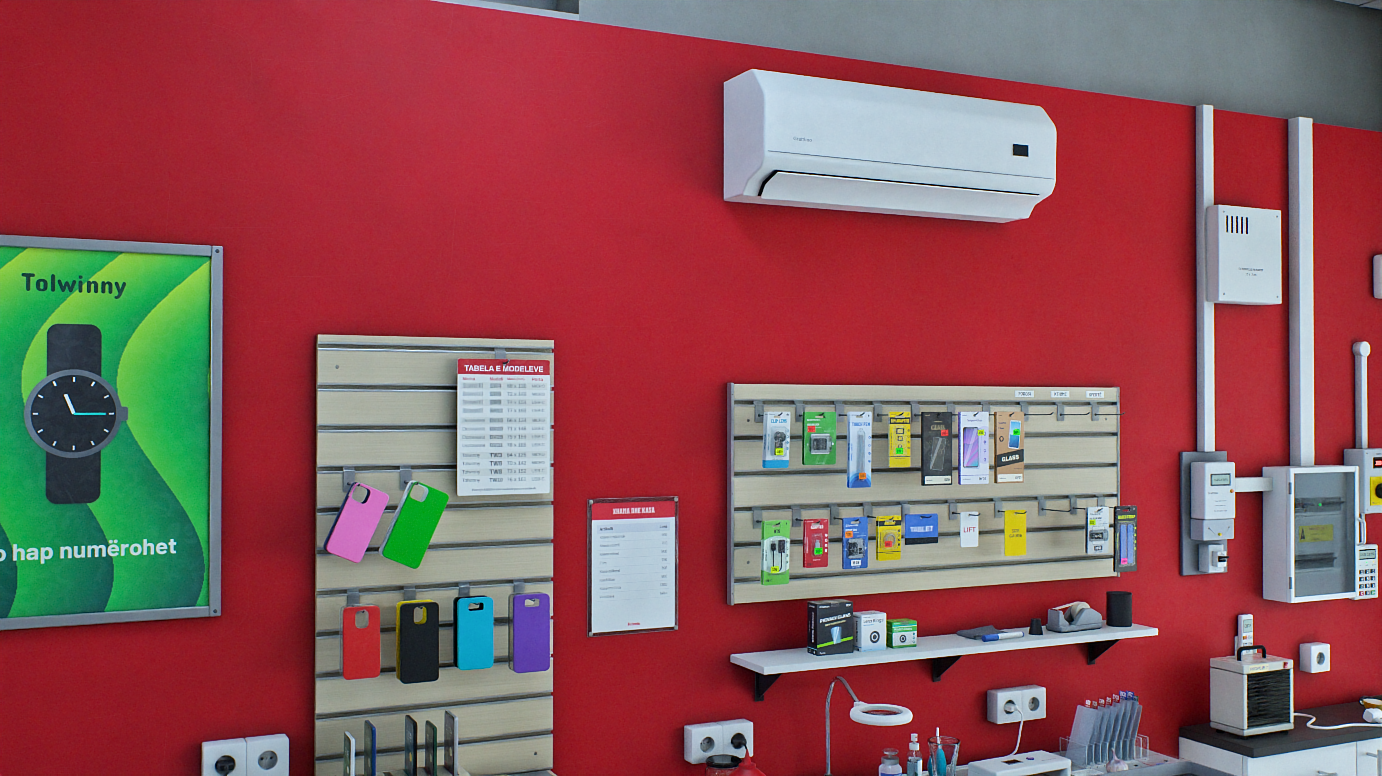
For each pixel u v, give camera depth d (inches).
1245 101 163.01
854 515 129.72
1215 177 152.98
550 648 115.65
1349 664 162.01
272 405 106.33
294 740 106.77
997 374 138.66
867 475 125.97
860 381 131.13
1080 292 143.80
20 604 97.98
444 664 112.02
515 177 115.58
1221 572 152.03
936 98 127.39
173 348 102.86
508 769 113.84
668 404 121.83
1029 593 140.19
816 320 128.96
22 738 98.16
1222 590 152.67
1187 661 150.11
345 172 109.11
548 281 116.81
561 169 117.48
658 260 121.56
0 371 97.58
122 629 101.25
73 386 99.72
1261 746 140.73
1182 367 150.32
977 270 137.67
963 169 127.02
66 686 99.50
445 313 112.68
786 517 126.33
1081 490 142.52
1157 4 156.74
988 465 132.19
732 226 125.00
